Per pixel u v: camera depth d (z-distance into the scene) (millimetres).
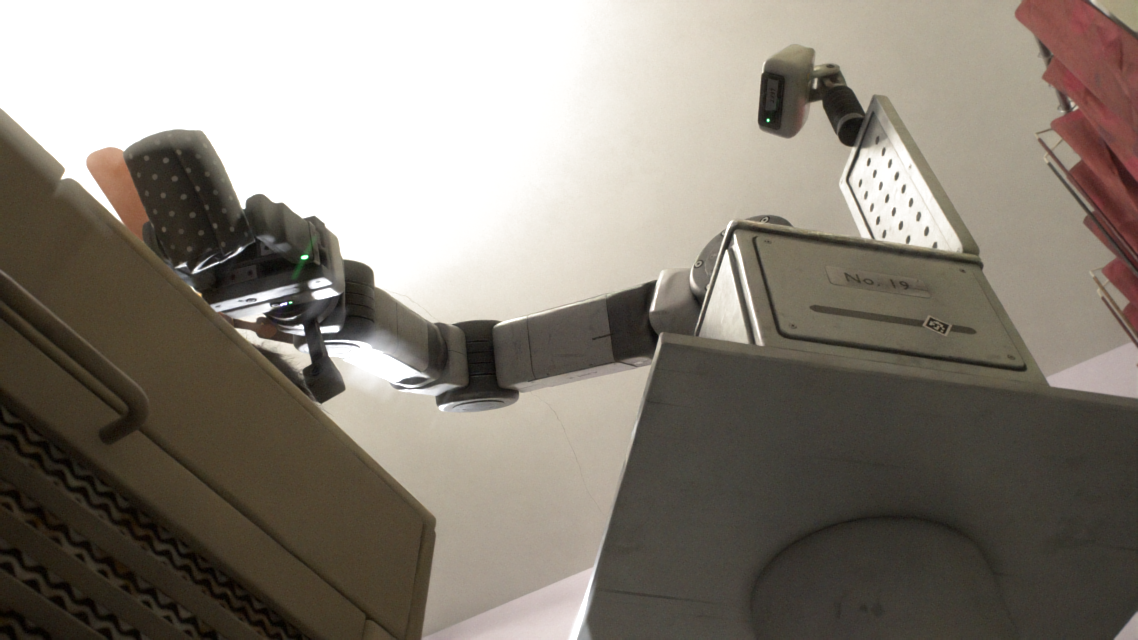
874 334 671
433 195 3224
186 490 457
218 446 489
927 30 2871
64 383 424
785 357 538
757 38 2892
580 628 683
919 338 676
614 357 1041
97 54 2950
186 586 434
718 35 2888
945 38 2885
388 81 2988
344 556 535
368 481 585
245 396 523
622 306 1040
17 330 419
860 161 1043
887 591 566
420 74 2974
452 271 3404
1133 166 1995
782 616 602
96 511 421
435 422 3833
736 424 565
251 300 730
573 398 3748
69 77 2995
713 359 536
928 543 594
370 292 861
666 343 531
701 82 2977
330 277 726
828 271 726
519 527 4192
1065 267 3360
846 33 2880
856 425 564
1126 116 1749
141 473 439
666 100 3013
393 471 3999
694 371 542
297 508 519
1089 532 616
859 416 560
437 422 3833
